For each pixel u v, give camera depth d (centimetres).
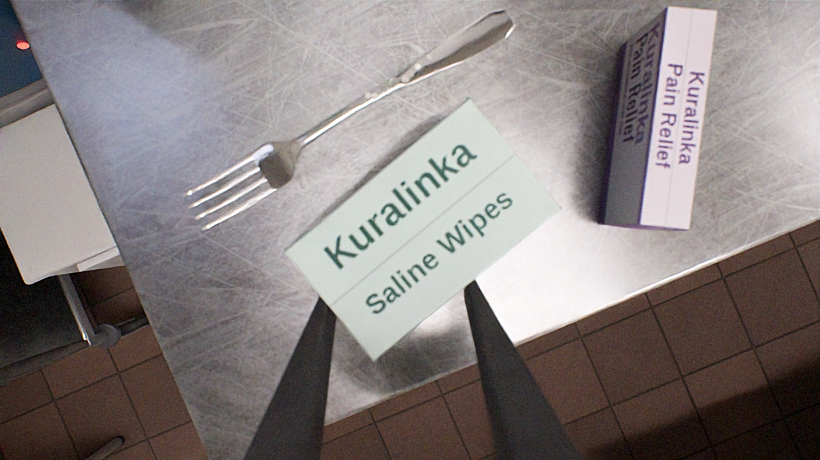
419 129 23.4
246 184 23.8
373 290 17.6
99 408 120.2
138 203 24.0
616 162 21.6
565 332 115.5
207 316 23.9
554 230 23.2
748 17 22.7
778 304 113.5
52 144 66.6
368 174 23.5
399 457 117.6
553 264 23.3
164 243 24.0
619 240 23.1
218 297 23.9
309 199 23.7
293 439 13.2
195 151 23.8
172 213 23.9
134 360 119.7
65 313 99.5
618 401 115.5
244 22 23.6
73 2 23.9
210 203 23.8
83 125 24.0
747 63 22.8
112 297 119.8
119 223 24.0
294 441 13.1
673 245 23.0
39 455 121.0
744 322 113.9
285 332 23.8
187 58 23.8
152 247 24.0
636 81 20.4
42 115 66.5
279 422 13.7
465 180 17.4
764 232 22.9
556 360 115.7
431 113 23.4
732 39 22.8
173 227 23.9
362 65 23.4
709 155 22.9
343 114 22.2
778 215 22.8
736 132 22.8
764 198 22.8
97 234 66.5
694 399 114.7
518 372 14.6
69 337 99.5
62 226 66.7
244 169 23.8
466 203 17.4
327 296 17.6
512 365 14.8
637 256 23.1
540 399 13.7
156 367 119.5
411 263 17.5
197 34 23.7
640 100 19.8
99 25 23.9
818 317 113.2
